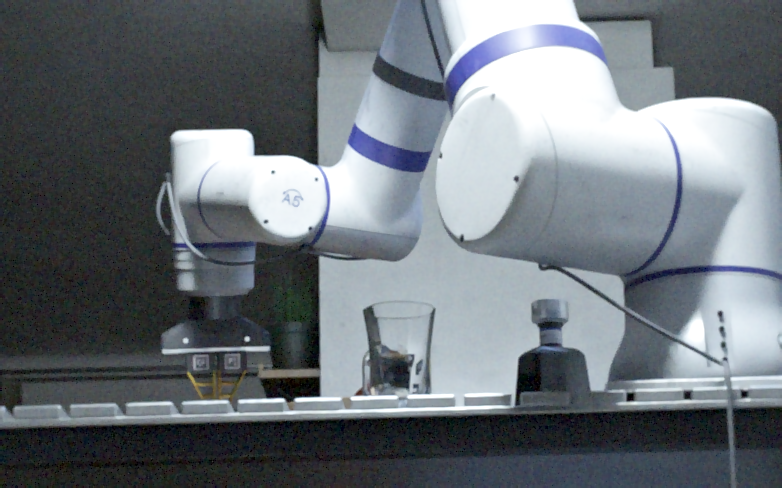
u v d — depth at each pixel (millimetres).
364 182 2651
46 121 5903
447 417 2066
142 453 2071
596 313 5066
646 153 2096
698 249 2128
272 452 2065
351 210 2646
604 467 2324
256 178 2554
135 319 7933
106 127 5958
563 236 2067
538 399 2056
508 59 2118
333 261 5119
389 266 5111
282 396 5262
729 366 2093
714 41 5432
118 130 5983
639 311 2151
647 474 2367
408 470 2320
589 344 5047
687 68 5607
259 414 2065
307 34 5341
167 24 5264
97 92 5698
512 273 5098
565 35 2135
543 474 2356
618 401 2052
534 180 2025
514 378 5031
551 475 2363
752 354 2081
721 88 5752
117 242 7001
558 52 2120
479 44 2141
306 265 7295
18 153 6152
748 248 2134
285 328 5117
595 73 2128
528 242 2061
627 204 2079
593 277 5089
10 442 2080
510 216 2034
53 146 6100
